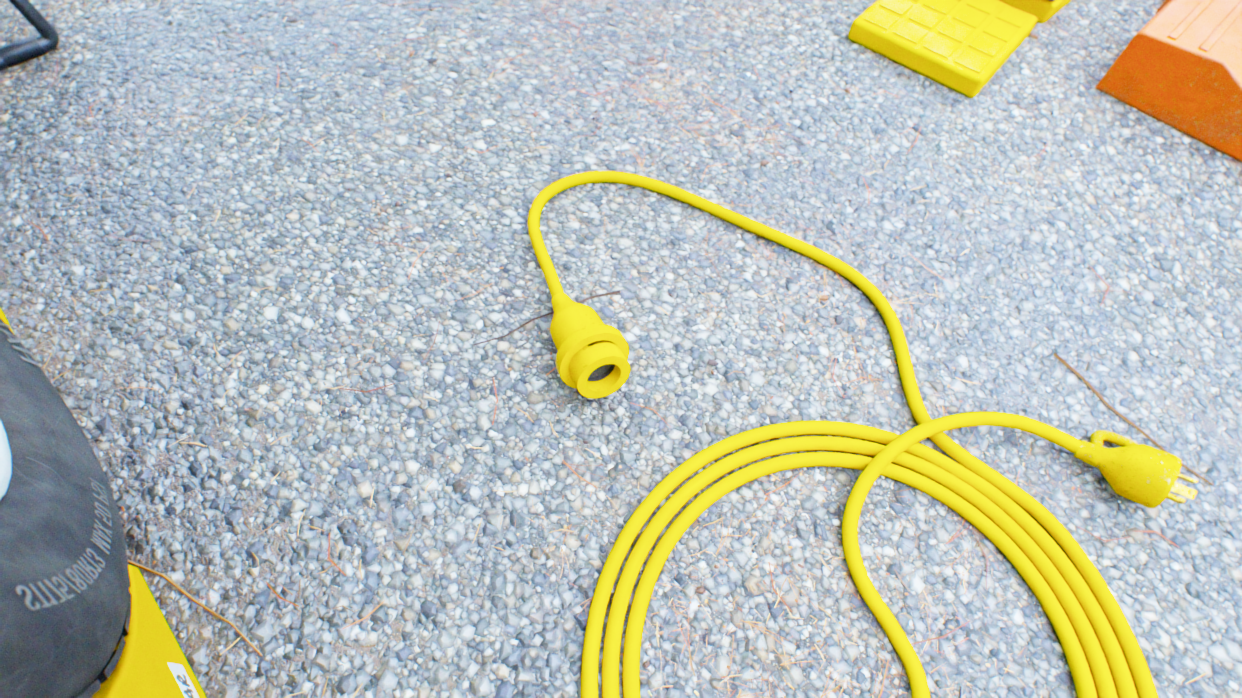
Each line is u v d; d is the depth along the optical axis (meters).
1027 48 1.013
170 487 0.610
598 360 0.615
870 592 0.572
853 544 0.591
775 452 0.640
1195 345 0.737
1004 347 0.726
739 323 0.729
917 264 0.782
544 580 0.580
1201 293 0.776
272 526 0.595
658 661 0.550
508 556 0.589
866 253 0.788
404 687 0.533
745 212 0.815
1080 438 0.672
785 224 0.807
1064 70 0.988
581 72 0.941
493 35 0.978
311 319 0.710
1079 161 0.886
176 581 0.568
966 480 0.633
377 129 0.865
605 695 0.525
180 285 0.726
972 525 0.621
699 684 0.542
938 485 0.626
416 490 0.617
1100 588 0.583
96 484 0.535
